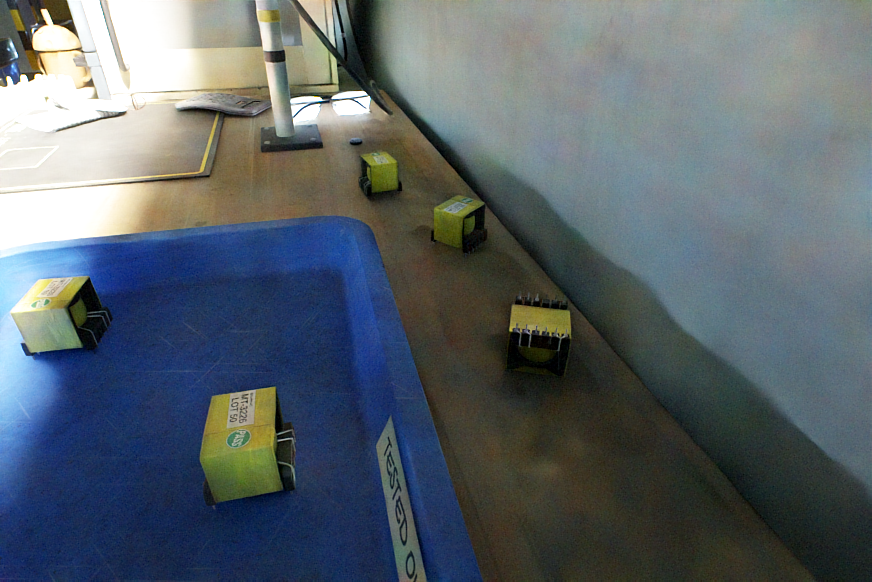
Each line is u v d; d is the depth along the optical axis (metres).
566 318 0.278
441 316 0.325
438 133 0.667
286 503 0.210
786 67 0.196
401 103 0.854
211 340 0.298
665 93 0.260
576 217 0.361
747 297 0.229
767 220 0.214
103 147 0.590
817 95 0.186
